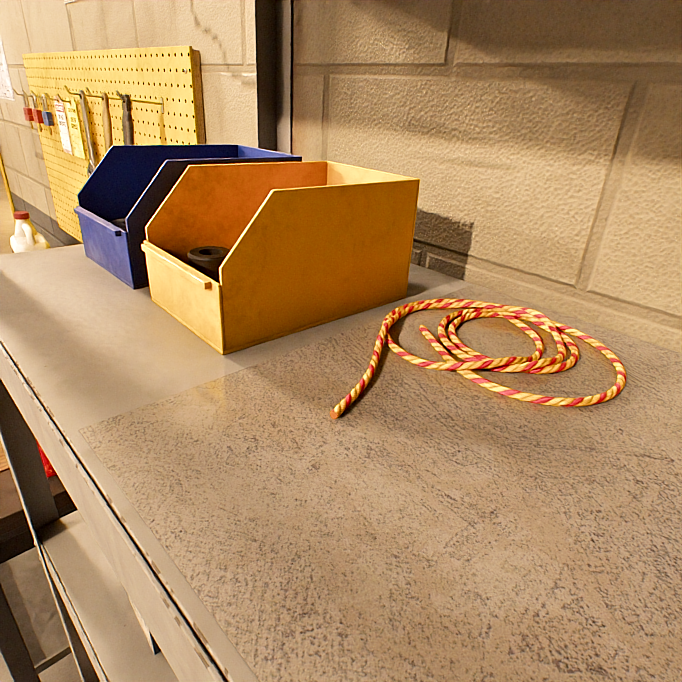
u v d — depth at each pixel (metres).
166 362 0.359
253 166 0.482
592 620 0.195
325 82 0.662
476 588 0.205
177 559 0.208
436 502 0.248
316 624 0.186
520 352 0.412
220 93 0.845
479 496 0.254
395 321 0.443
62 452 0.280
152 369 0.349
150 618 0.225
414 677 0.171
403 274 0.494
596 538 0.234
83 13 1.157
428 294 0.527
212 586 0.198
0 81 1.857
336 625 0.186
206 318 0.378
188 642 0.182
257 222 0.351
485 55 0.494
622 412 0.337
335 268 0.423
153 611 0.215
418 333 0.433
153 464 0.260
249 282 0.365
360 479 0.260
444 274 0.595
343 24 0.613
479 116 0.517
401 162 0.607
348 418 0.309
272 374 0.352
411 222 0.472
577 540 0.232
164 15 0.904
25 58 1.498
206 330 0.384
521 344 0.426
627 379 0.381
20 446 0.652
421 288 0.544
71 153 1.311
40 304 0.437
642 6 0.392
